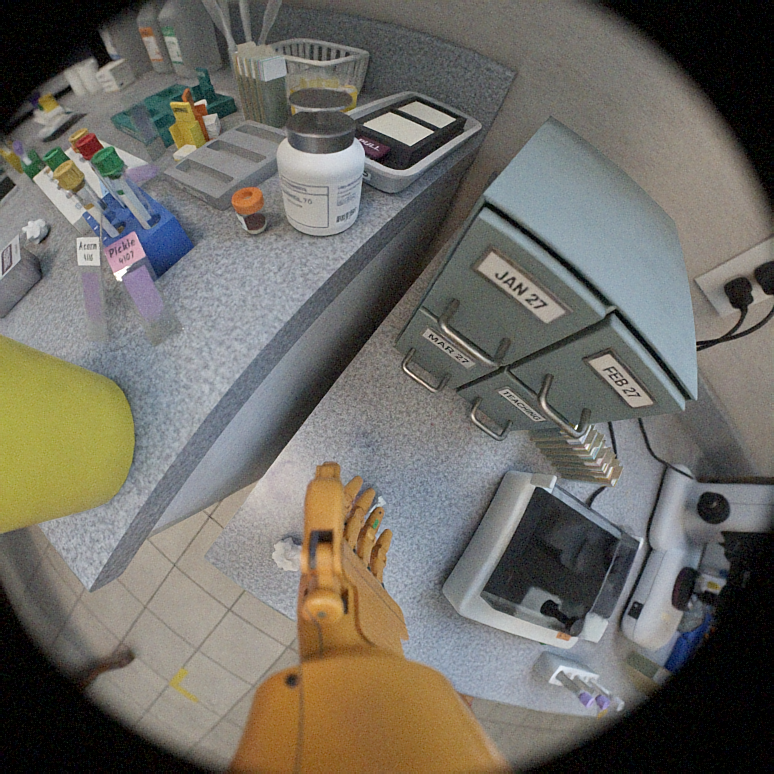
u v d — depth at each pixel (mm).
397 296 577
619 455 311
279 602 213
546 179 126
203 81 187
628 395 125
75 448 81
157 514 142
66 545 98
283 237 181
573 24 109
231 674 655
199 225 176
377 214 199
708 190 136
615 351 114
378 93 271
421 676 52
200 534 830
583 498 285
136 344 144
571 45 126
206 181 186
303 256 178
